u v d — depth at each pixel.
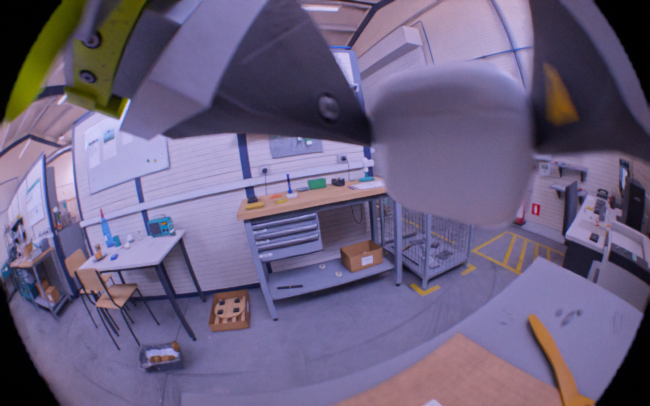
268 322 1.601
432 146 0.054
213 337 1.392
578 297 0.108
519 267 1.585
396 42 3.441
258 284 2.117
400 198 0.071
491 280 1.580
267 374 1.078
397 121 0.060
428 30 2.954
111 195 1.490
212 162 1.784
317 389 0.135
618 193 0.537
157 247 1.354
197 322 1.554
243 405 0.114
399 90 0.055
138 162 1.541
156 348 1.056
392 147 0.065
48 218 1.031
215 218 1.882
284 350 1.297
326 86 0.051
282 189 2.006
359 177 2.183
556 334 0.092
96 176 1.371
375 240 2.190
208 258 1.926
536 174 1.955
